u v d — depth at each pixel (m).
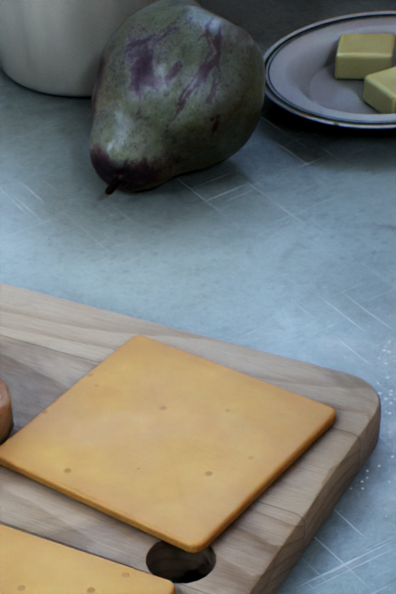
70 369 0.562
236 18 0.808
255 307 0.613
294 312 0.607
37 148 0.728
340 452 0.512
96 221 0.674
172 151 0.662
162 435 0.521
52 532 0.497
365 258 0.630
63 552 0.483
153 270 0.640
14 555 0.484
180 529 0.485
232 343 0.565
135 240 0.659
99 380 0.548
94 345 0.572
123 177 0.673
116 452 0.517
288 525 0.488
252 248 0.645
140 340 0.564
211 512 0.490
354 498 0.523
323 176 0.682
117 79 0.661
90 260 0.651
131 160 0.663
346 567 0.498
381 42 0.729
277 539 0.484
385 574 0.494
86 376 0.551
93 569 0.476
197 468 0.507
